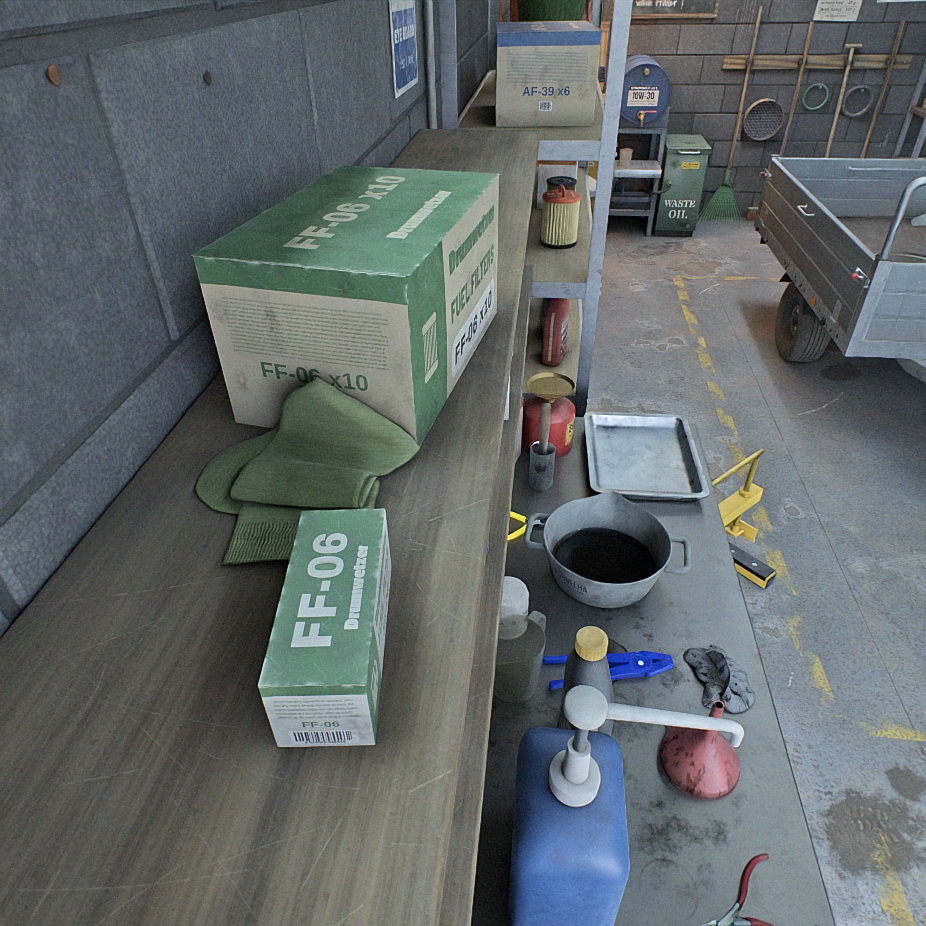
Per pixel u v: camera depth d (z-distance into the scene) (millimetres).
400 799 282
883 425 3238
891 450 3076
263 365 473
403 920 246
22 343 362
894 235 2518
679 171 5108
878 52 4997
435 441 489
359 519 355
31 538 377
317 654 287
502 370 571
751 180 5619
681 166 5085
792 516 2729
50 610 367
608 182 1587
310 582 320
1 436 352
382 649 333
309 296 430
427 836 270
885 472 2948
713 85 5255
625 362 3779
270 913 249
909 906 1613
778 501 2805
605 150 1547
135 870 261
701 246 5244
